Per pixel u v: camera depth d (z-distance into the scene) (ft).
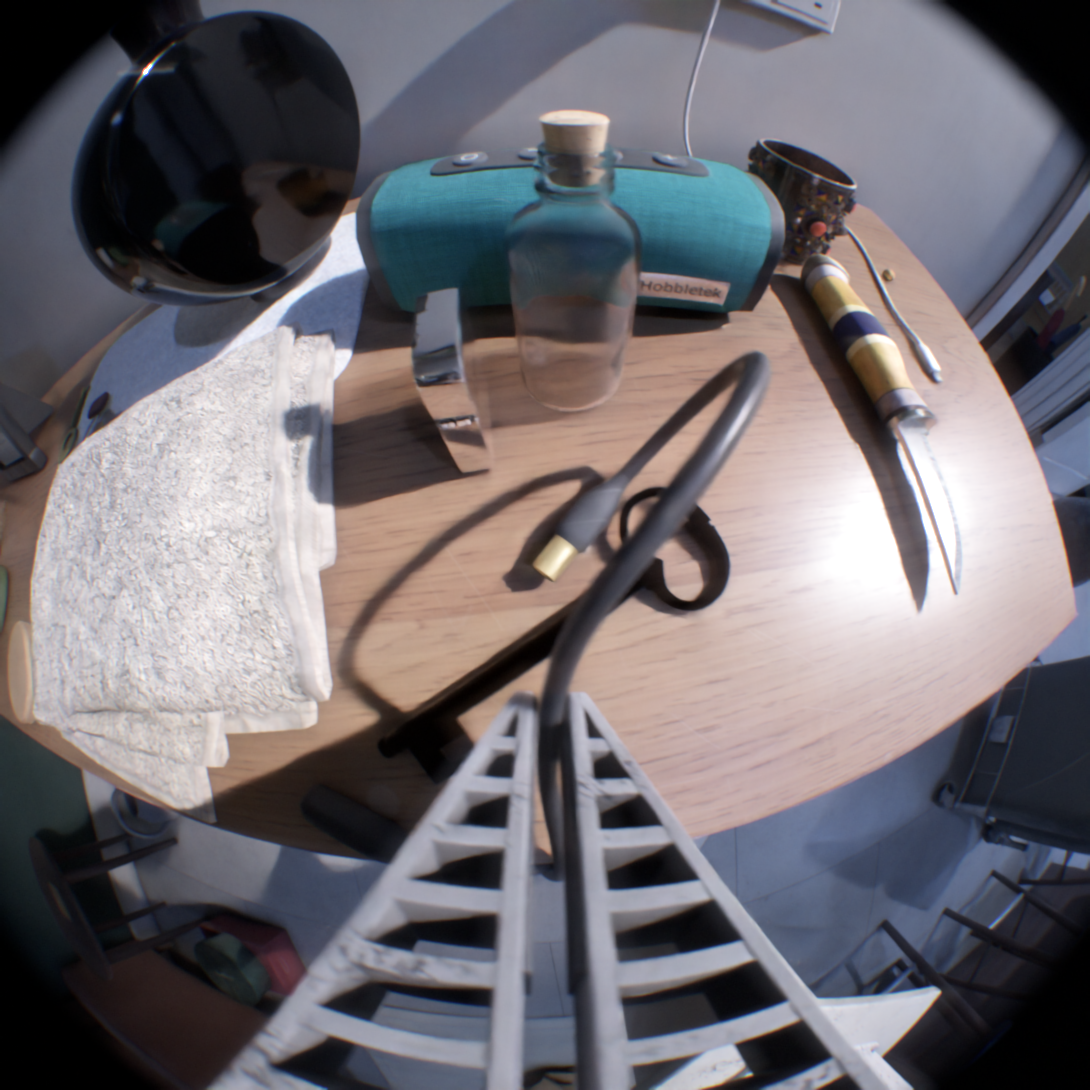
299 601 0.380
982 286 0.878
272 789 0.359
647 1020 0.459
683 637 0.399
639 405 0.481
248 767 0.366
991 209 0.474
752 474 0.449
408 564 0.434
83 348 0.742
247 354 0.455
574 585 0.420
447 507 0.451
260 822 0.344
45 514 0.353
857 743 0.348
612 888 0.170
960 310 1.087
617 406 0.481
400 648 0.407
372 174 0.711
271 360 0.458
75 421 0.570
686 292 0.448
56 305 0.497
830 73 0.339
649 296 0.463
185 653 0.327
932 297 0.583
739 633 0.397
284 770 0.367
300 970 1.740
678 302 0.478
